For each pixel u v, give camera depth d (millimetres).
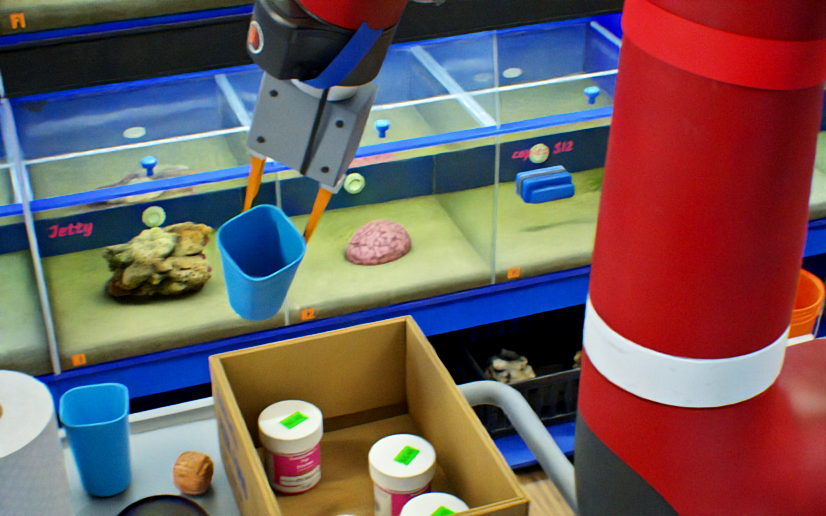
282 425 1247
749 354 644
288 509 1256
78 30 1979
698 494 687
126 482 1279
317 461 1272
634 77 598
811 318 2615
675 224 604
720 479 684
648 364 650
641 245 621
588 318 685
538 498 2457
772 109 564
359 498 1269
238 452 1187
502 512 1076
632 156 609
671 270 617
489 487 1155
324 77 939
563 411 2600
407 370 1340
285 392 1305
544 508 2434
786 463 707
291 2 921
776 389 686
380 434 1353
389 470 1190
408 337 1313
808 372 750
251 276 1163
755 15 543
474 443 1172
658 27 574
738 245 603
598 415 693
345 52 927
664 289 624
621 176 621
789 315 654
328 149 1005
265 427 1245
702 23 557
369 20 915
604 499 717
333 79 944
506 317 2480
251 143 1026
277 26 911
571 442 2525
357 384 1332
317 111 981
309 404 1275
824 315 2898
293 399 1313
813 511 719
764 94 560
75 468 1316
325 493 1276
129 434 1268
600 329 668
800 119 573
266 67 937
